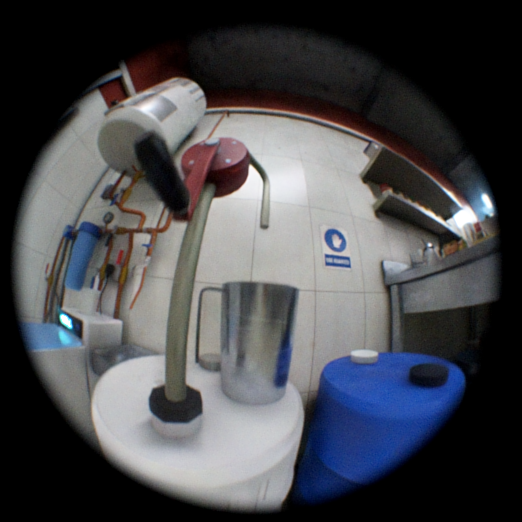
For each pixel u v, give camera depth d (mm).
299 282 548
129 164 495
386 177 729
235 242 580
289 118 1015
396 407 106
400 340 429
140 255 542
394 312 491
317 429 204
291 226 617
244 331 203
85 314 304
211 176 187
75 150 375
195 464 56
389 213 701
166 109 399
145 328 459
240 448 86
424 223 690
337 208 671
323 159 800
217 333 479
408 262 617
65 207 458
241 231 596
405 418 85
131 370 191
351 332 500
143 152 62
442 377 94
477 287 151
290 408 166
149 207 615
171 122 454
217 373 283
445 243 278
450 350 452
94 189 653
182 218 138
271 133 864
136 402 115
